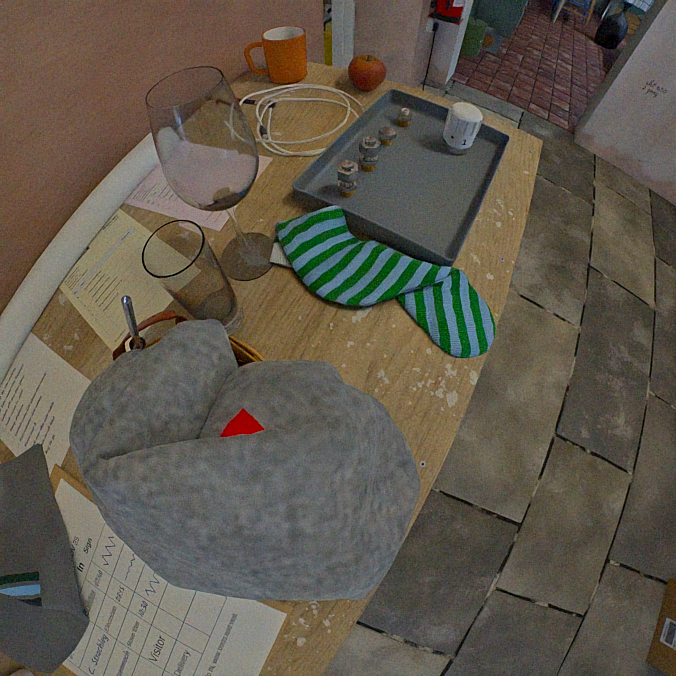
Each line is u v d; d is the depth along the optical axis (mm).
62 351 351
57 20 244
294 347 353
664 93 1083
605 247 1367
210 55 486
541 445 1064
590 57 2233
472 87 1814
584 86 1968
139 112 436
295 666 240
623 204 1484
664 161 1358
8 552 223
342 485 199
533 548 939
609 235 1396
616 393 1120
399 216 407
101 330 359
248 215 412
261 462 178
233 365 256
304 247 368
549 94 1856
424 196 419
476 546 954
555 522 965
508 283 379
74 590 231
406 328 360
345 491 200
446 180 431
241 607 258
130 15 315
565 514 972
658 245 1393
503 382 1146
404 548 962
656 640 744
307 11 620
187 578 197
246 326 361
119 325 361
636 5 2350
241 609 258
